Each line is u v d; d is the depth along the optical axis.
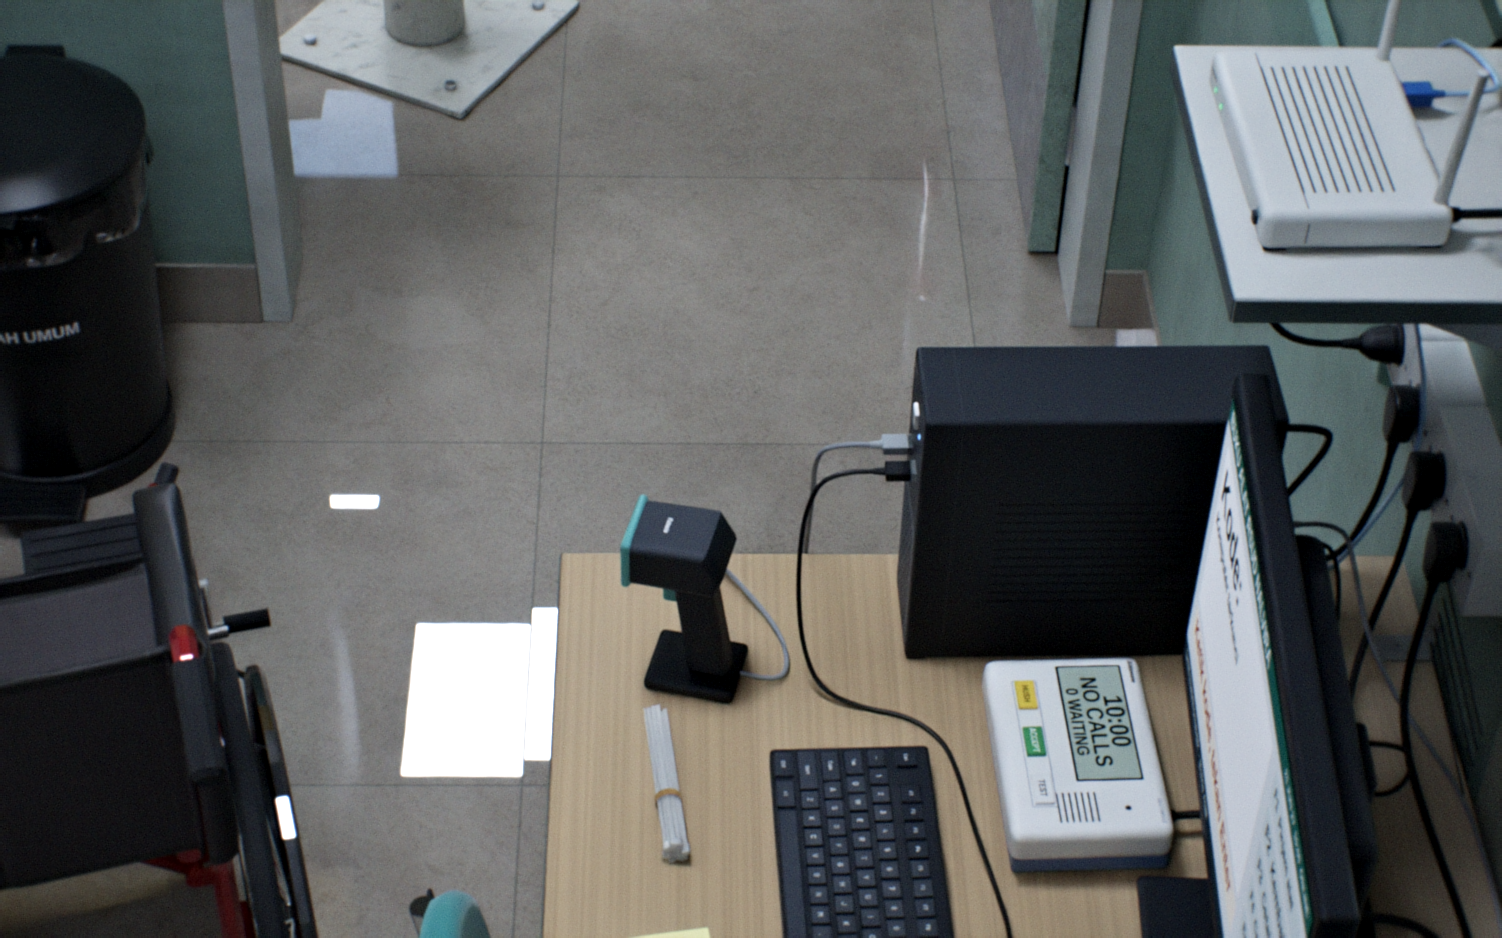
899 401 3.660
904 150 4.094
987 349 2.157
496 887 3.023
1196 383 2.132
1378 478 2.499
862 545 3.449
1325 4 2.679
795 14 4.367
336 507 3.477
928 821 2.111
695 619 2.192
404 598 3.357
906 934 2.025
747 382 3.682
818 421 3.626
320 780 3.133
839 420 3.628
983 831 2.133
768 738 2.201
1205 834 1.994
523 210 3.958
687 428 3.608
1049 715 2.153
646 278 3.846
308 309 3.775
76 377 3.339
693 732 2.204
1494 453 2.122
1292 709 1.698
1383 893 2.097
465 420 3.609
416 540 3.435
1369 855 1.695
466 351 3.716
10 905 2.987
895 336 3.764
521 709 3.224
